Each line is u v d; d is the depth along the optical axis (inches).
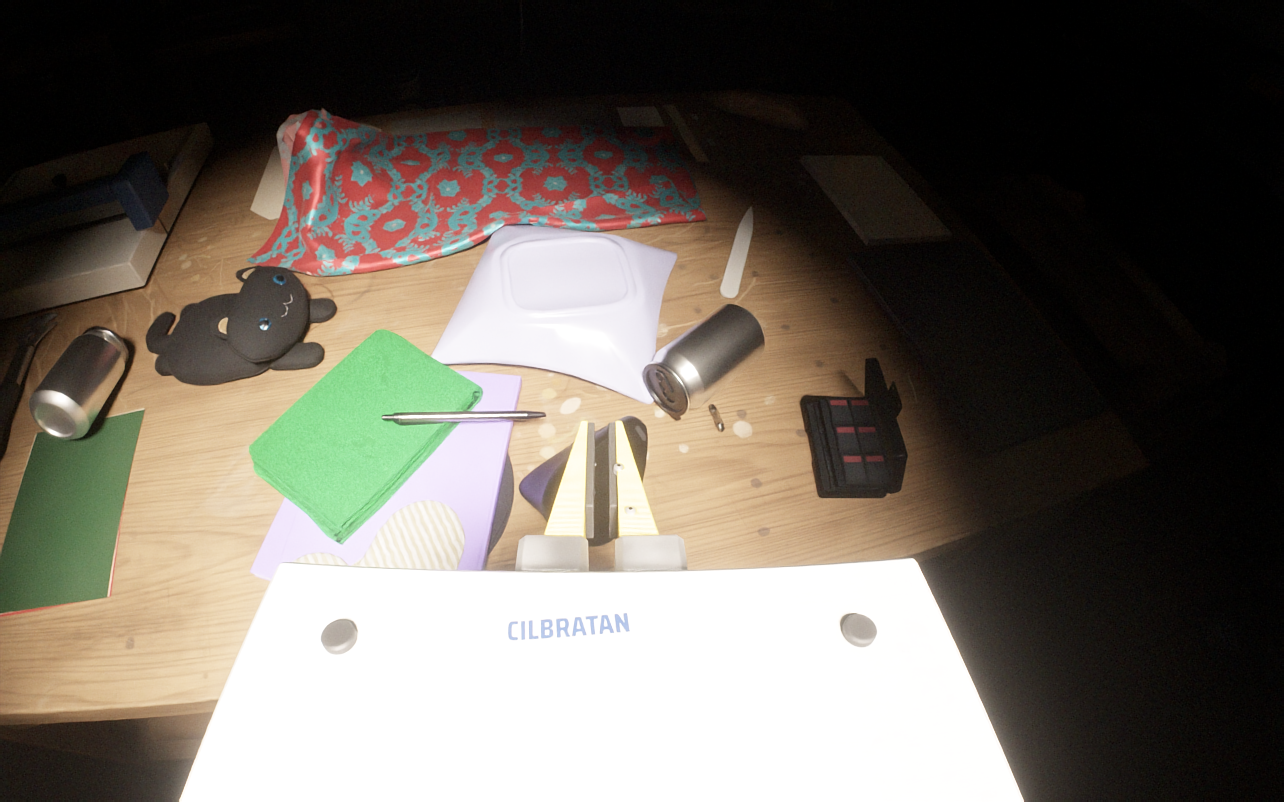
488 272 22.84
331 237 26.07
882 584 3.98
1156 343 34.91
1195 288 74.01
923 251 29.91
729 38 76.45
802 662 3.46
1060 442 23.41
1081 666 50.50
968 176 109.07
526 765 2.83
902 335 26.21
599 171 31.67
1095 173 116.99
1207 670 50.17
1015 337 26.58
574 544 4.63
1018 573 56.67
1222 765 43.52
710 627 3.65
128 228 23.44
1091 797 42.45
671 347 21.00
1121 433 24.18
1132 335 36.09
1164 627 53.36
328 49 62.23
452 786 2.69
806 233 30.28
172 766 34.62
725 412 22.56
